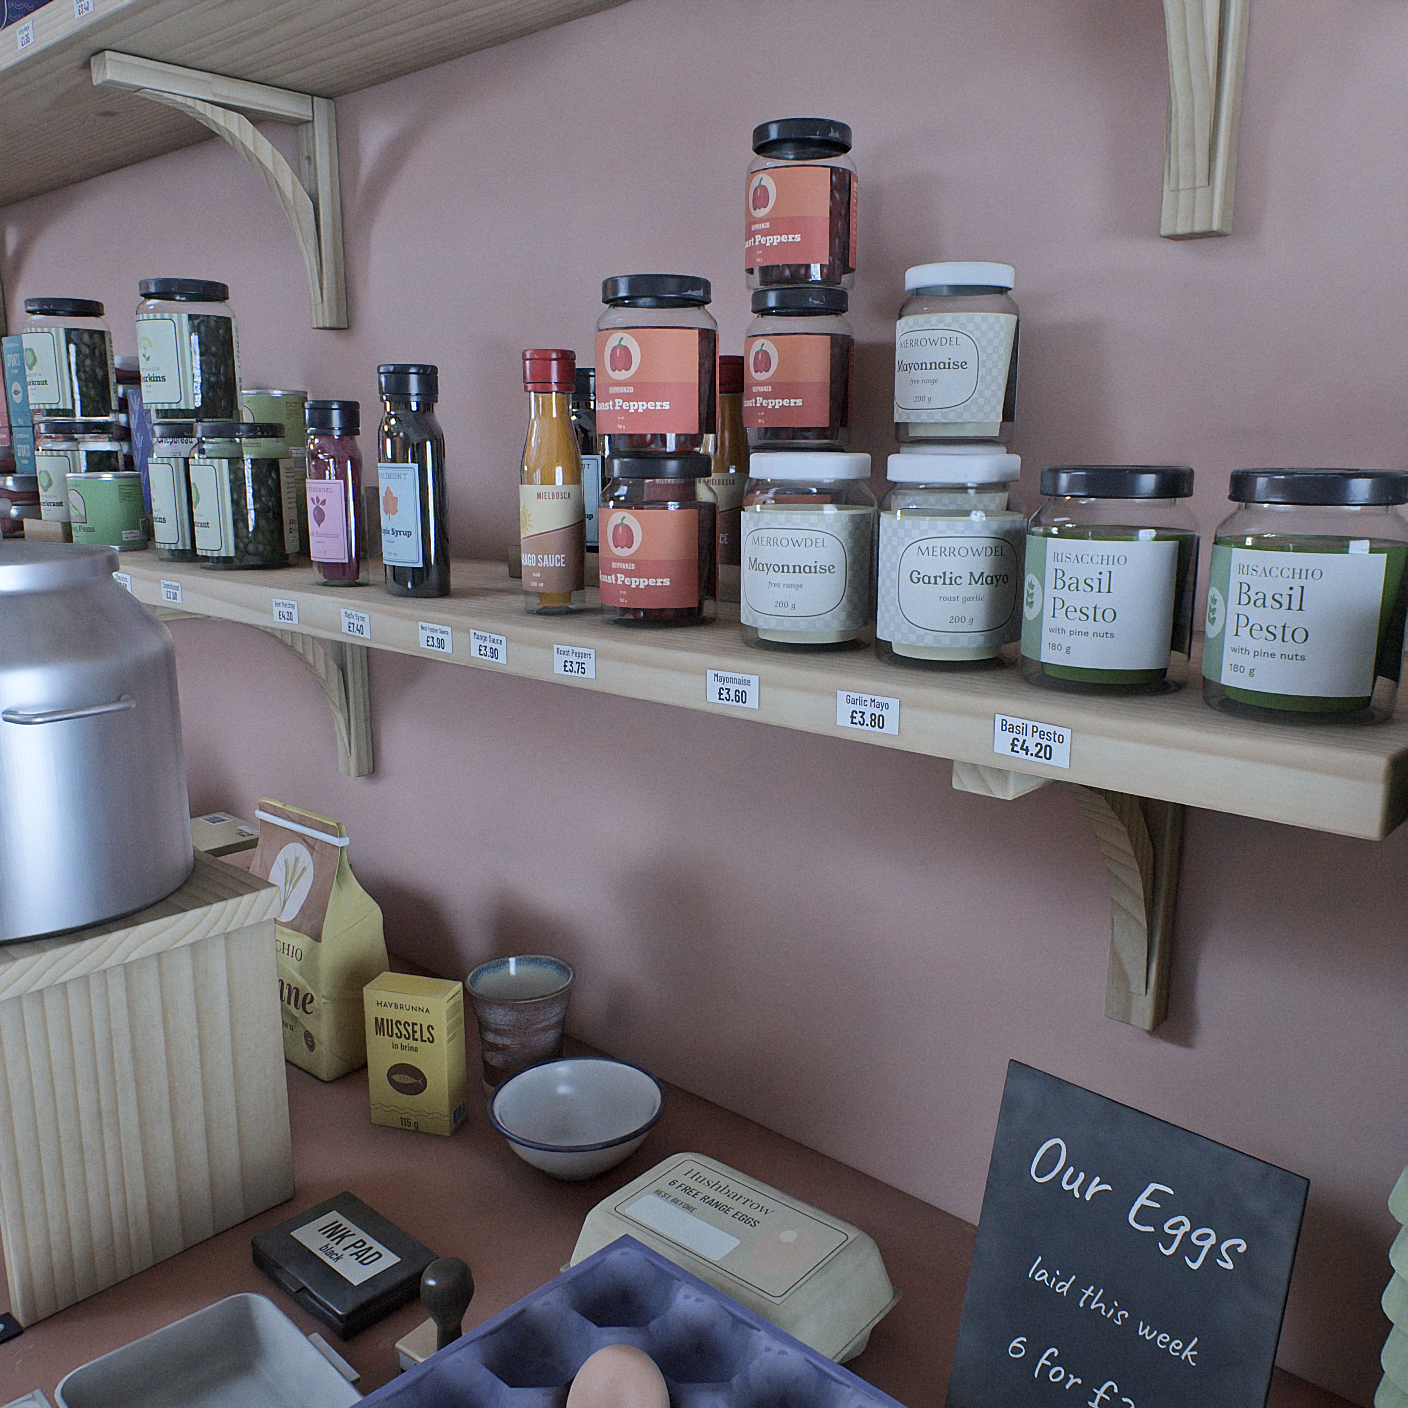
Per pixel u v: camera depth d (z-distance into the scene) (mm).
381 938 963
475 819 1068
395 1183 818
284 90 1008
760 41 750
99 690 671
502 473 973
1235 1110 653
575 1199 801
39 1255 684
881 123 703
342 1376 606
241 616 837
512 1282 722
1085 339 644
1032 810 706
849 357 699
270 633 1076
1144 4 599
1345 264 558
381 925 962
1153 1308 540
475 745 1051
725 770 862
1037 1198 582
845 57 712
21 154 1245
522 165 904
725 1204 682
